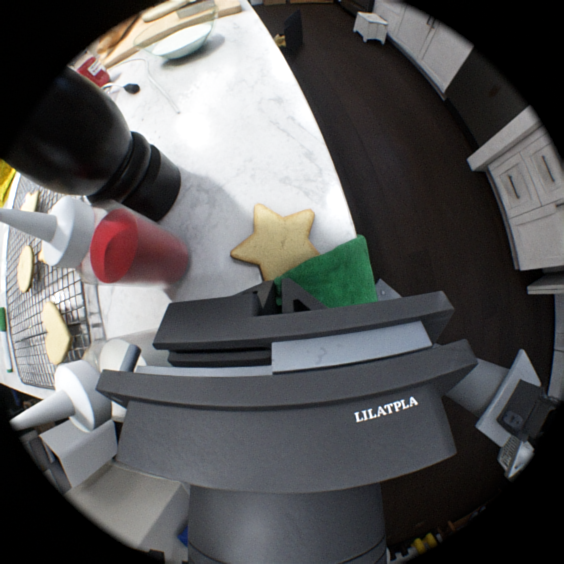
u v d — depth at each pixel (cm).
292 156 15.5
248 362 6.0
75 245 6.0
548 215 53.7
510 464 65.1
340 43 113.7
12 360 17.8
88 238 6.5
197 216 15.8
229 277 15.3
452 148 103.4
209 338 5.3
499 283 97.4
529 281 94.4
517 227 81.8
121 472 95.2
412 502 91.8
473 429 92.8
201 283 15.5
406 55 107.6
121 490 75.3
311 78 112.4
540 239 64.2
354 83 110.2
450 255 101.3
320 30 116.2
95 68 13.9
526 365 22.3
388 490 95.0
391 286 103.1
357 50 112.2
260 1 122.5
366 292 13.8
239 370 5.4
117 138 8.1
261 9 125.1
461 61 58.3
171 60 17.6
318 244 15.0
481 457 89.0
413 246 103.2
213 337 5.3
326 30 115.9
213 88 16.5
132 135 10.3
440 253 101.8
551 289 68.5
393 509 92.7
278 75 16.1
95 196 10.3
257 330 5.3
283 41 112.3
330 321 5.2
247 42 16.9
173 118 16.6
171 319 6.0
